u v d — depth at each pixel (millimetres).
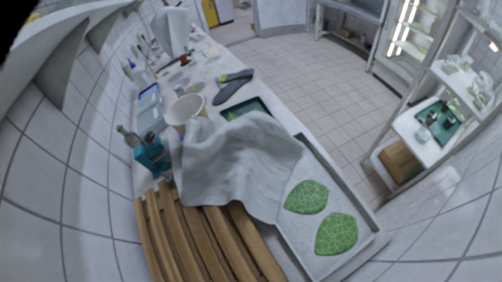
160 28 662
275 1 1893
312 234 391
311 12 2403
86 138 288
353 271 364
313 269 361
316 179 441
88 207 244
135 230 392
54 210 141
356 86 1865
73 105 233
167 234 379
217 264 334
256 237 353
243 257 339
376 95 1801
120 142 475
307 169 453
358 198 394
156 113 521
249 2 3756
